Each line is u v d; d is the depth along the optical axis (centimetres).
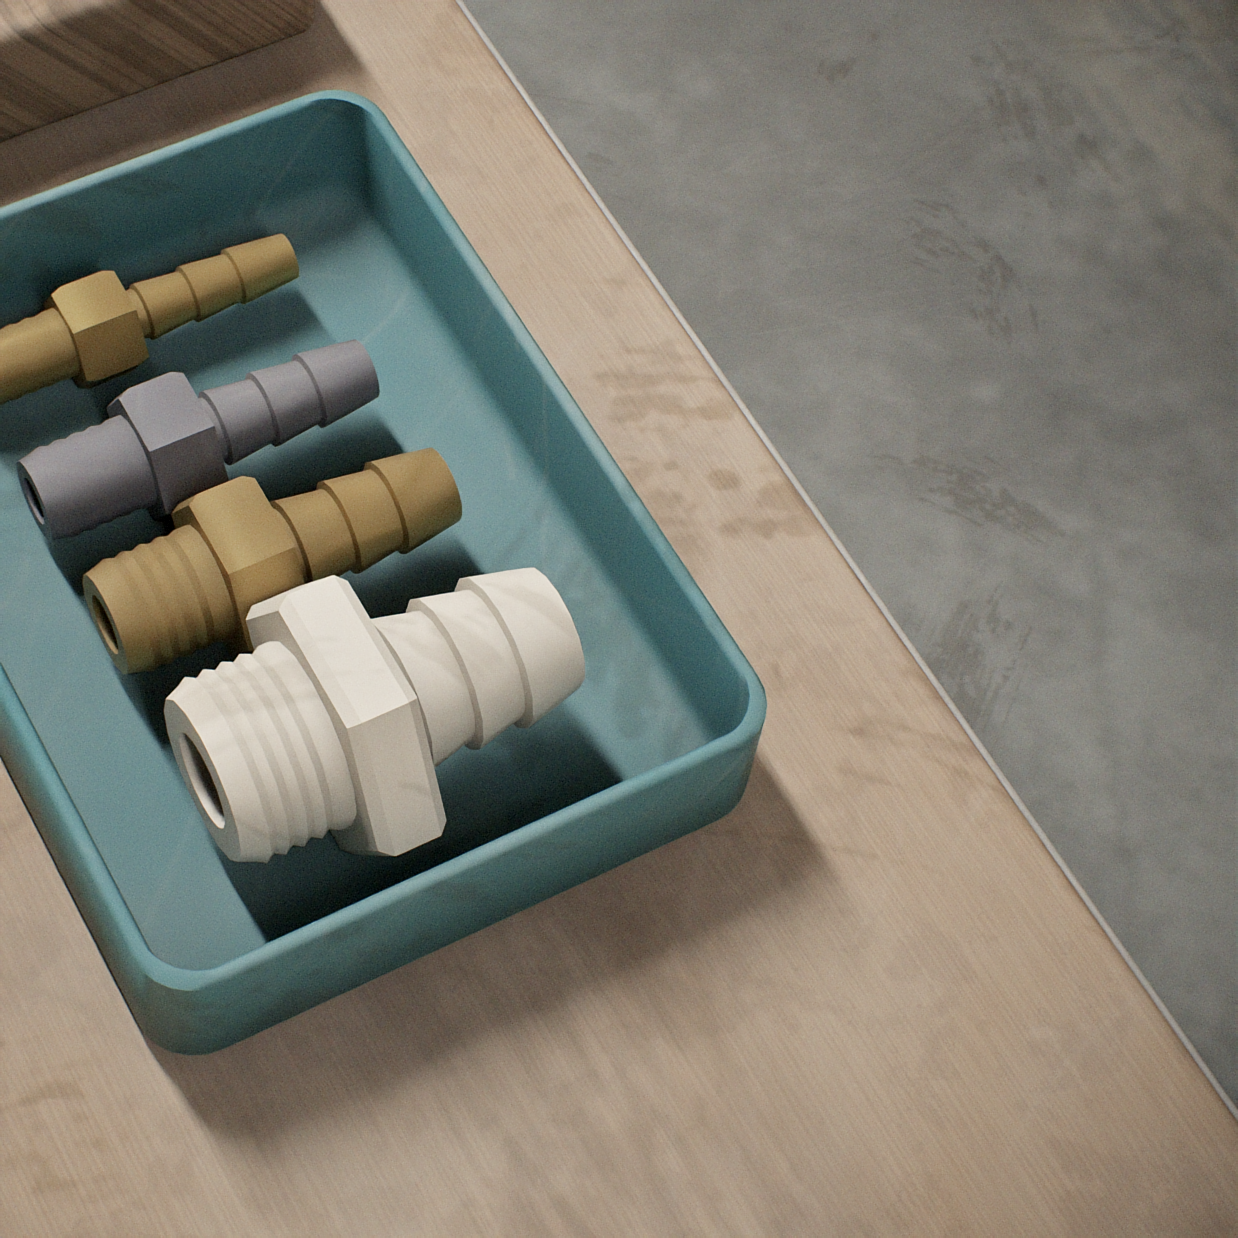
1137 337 169.8
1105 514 163.3
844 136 176.7
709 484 54.3
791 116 177.3
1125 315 170.5
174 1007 46.1
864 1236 47.0
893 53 180.3
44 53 56.1
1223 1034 147.3
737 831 50.6
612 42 179.8
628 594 52.0
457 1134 47.6
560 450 52.3
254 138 54.7
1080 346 169.2
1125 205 174.8
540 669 48.2
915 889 50.2
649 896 49.9
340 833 49.1
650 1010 48.8
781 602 53.1
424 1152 47.4
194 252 56.1
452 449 54.1
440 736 47.9
